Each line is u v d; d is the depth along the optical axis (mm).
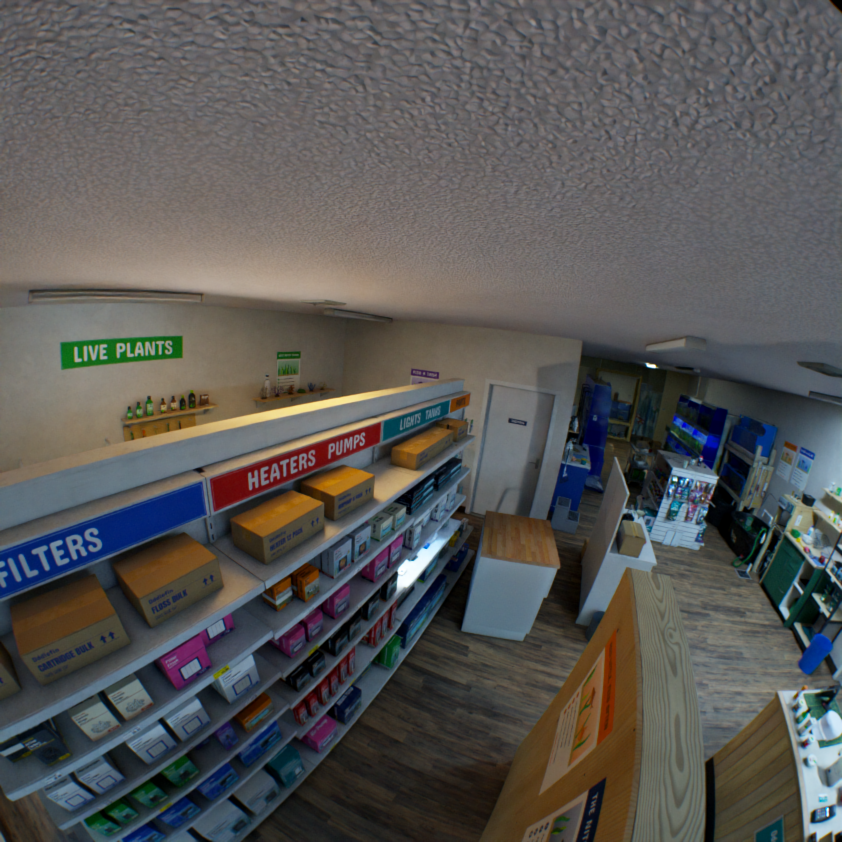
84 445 2289
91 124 183
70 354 2033
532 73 181
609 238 542
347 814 1106
